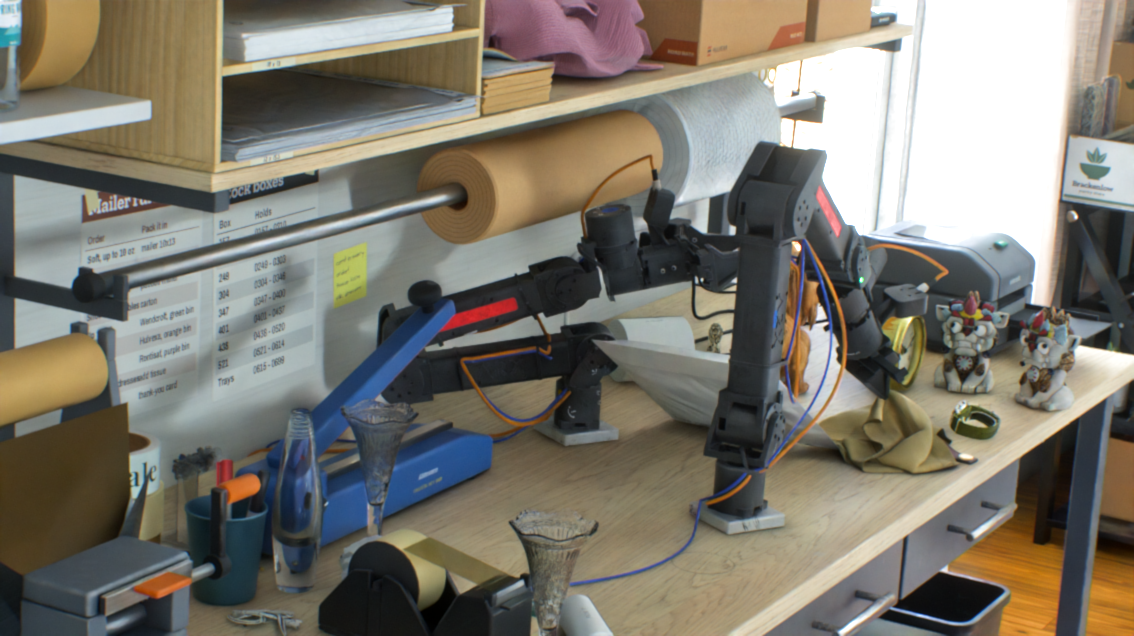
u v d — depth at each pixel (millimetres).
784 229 2747
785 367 2833
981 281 3623
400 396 3063
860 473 3063
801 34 3492
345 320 3157
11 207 2468
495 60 2842
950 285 3650
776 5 3394
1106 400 3722
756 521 2813
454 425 3163
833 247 2923
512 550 2702
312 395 3121
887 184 4879
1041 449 6071
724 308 3891
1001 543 5513
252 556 2484
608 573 2648
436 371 3072
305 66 2792
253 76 2687
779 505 2917
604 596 2578
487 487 2917
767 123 3549
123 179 2358
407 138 2566
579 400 3109
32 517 2179
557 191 3083
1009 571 5331
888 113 4847
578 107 2888
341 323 3150
